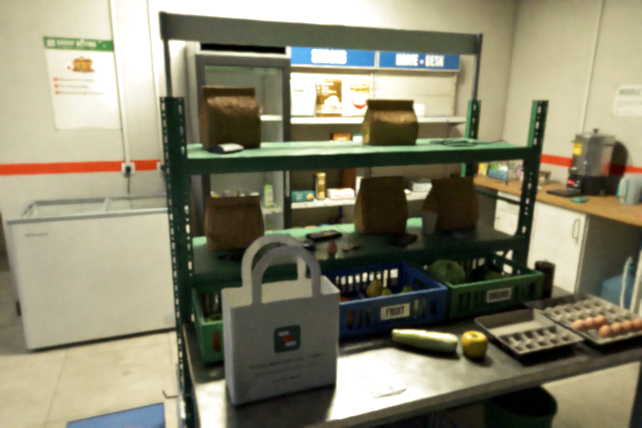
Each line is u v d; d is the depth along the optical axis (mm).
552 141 3962
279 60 2964
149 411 2169
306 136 3760
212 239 1824
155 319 3094
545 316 1617
